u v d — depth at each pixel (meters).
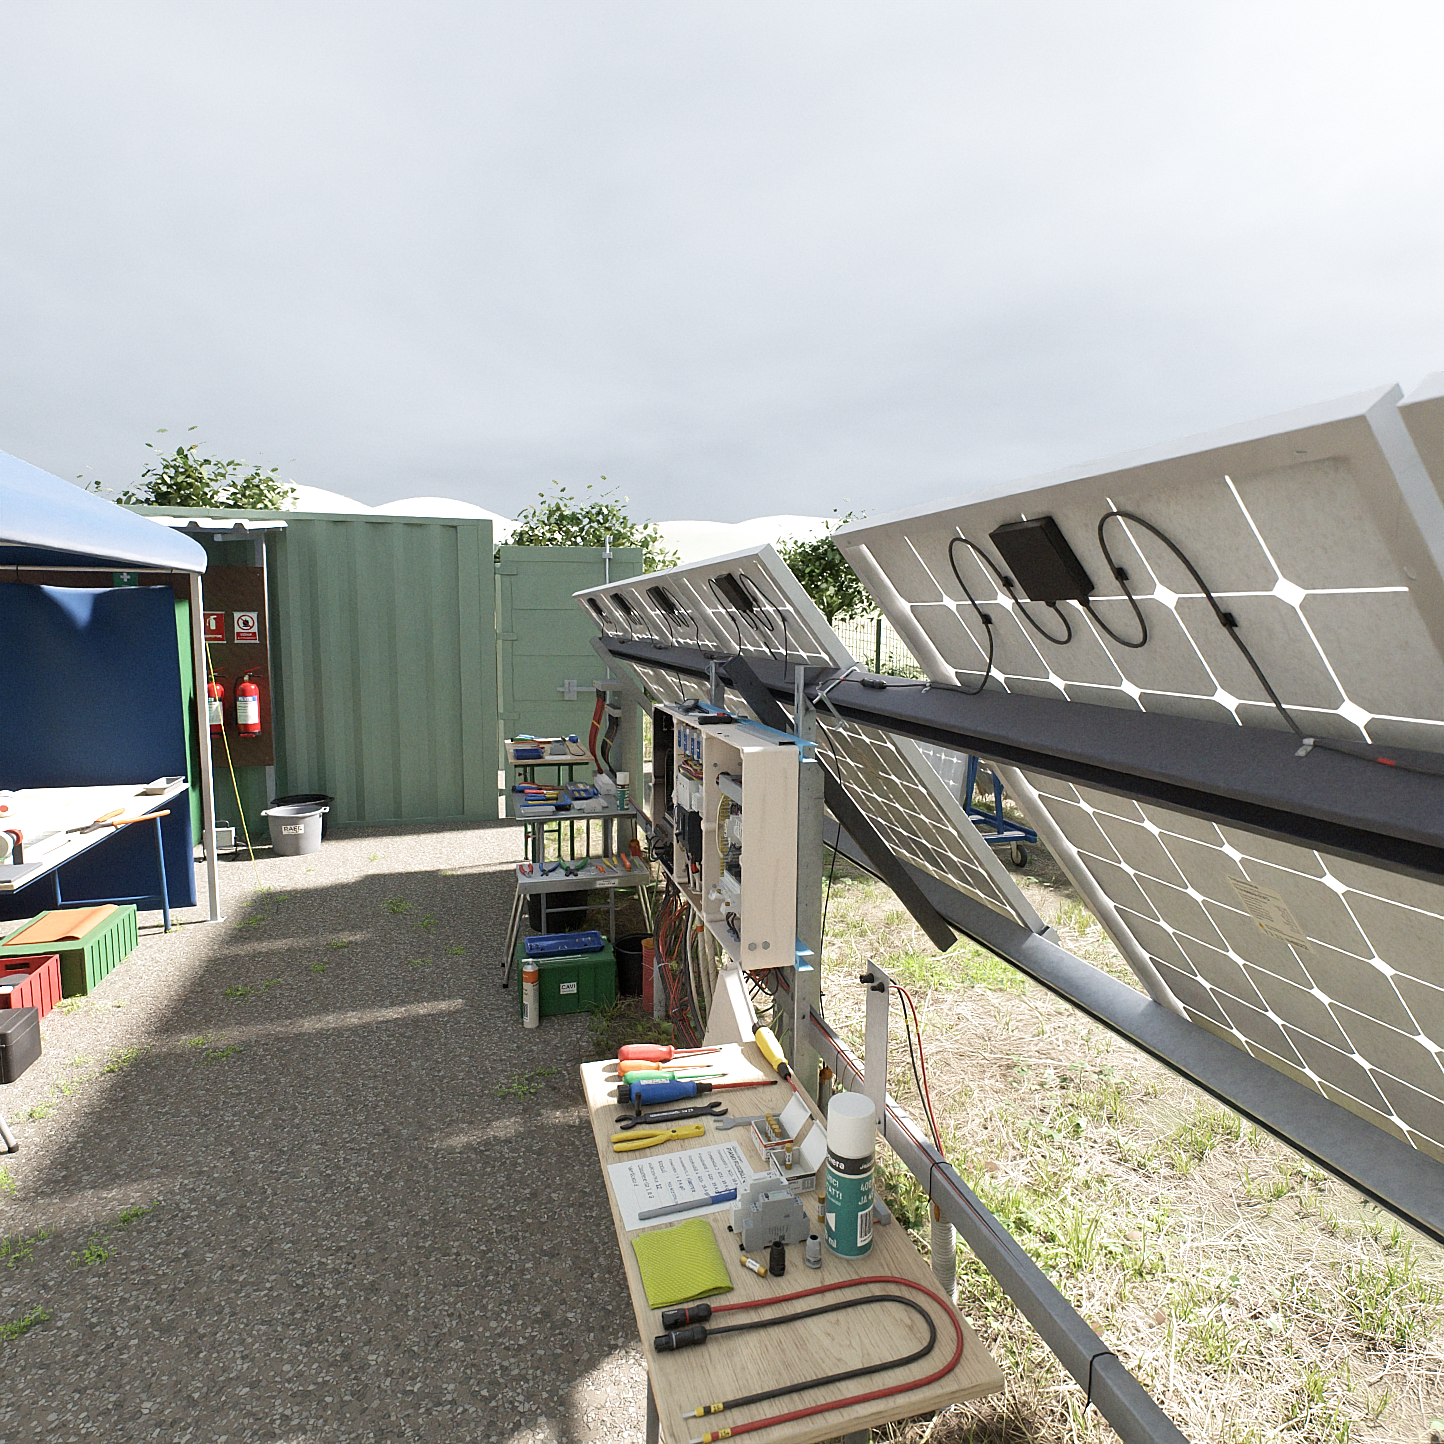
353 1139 2.766
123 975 4.009
